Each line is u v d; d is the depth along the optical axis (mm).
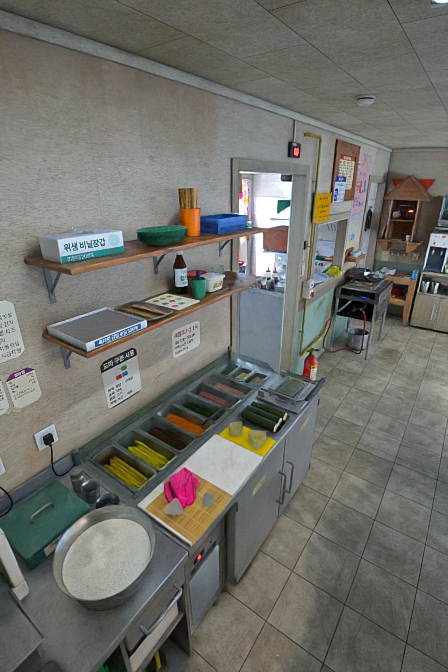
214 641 1582
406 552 1967
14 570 934
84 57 1135
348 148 3317
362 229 4451
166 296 1637
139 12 951
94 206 1304
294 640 1583
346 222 3874
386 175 4900
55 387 1352
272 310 3416
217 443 1590
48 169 1133
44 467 1395
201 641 1582
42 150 1103
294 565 1910
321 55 1288
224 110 1770
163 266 1683
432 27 1032
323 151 2908
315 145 2753
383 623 1640
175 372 1961
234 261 2161
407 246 4793
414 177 4624
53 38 1031
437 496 2323
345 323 4937
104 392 1565
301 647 1558
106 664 1061
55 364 1328
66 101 1125
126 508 1158
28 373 1245
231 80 1615
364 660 1507
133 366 1676
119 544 1088
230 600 1746
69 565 1021
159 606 1083
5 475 1263
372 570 1877
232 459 1497
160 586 1039
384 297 4060
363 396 3436
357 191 3941
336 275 3952
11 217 1076
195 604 1441
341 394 3472
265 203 6154
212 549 1459
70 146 1173
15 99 1004
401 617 1662
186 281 1673
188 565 1309
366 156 3916
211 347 2206
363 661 1504
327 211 3266
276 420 1709
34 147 1081
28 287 1174
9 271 1111
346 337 4747
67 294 1300
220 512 1277
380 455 2688
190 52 1259
